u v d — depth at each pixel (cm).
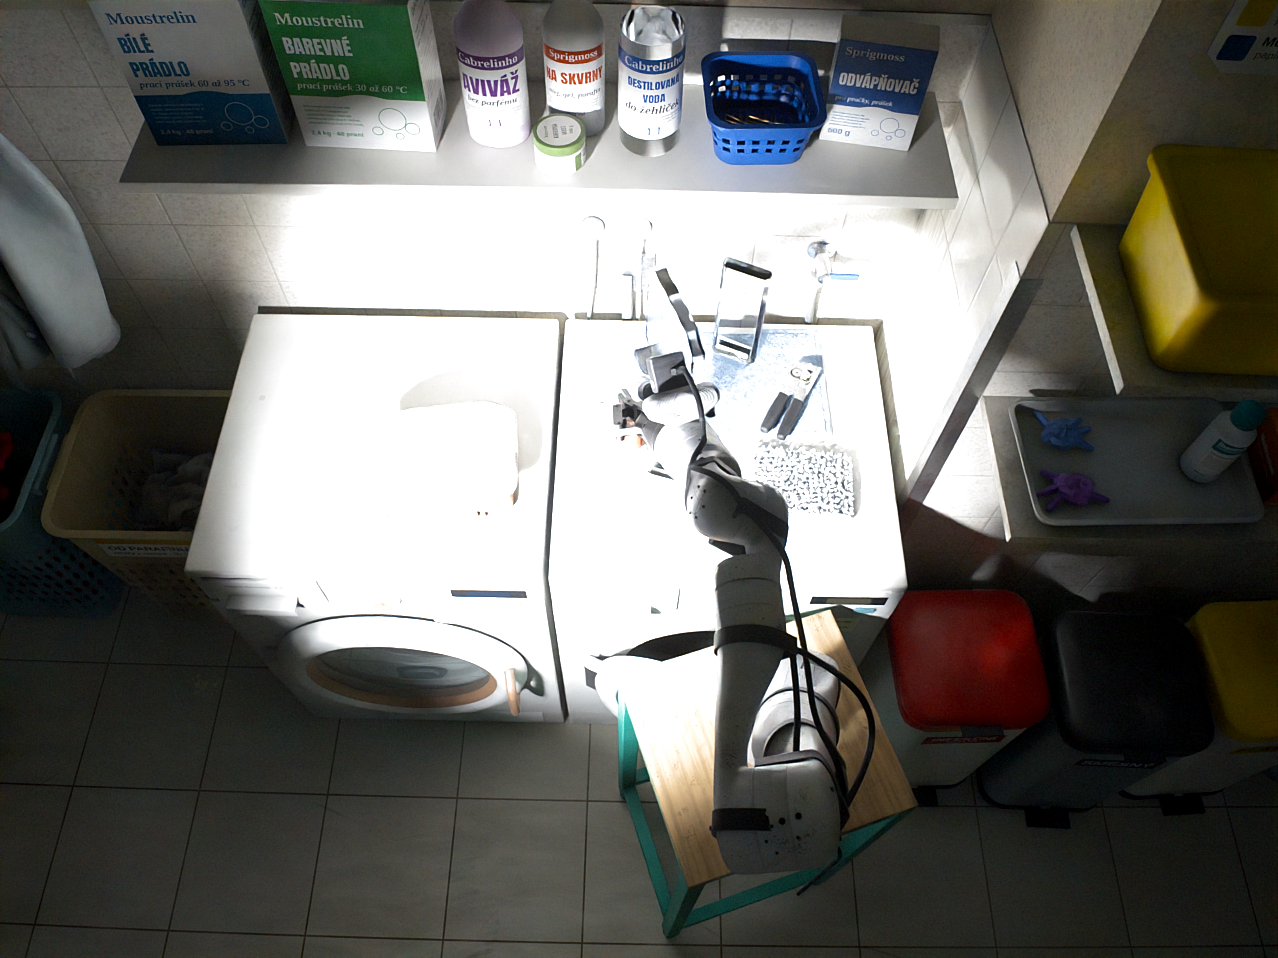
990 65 137.5
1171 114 103.5
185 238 179.0
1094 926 213.8
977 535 187.7
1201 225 99.2
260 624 182.5
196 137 139.4
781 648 95.4
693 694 158.2
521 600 169.6
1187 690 184.6
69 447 208.5
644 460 175.1
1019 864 220.5
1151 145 107.1
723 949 210.8
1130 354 107.2
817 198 137.8
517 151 140.8
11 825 221.1
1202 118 103.8
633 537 167.2
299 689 215.3
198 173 137.8
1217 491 139.6
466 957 209.2
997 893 217.3
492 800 226.3
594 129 141.5
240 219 174.7
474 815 224.5
